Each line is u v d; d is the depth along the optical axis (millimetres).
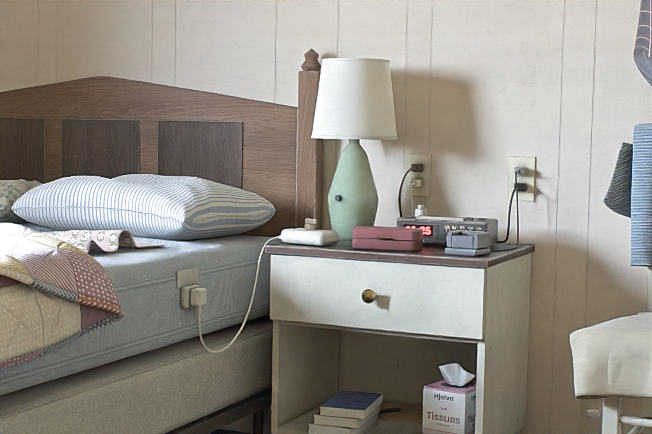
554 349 2918
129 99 3339
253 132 3177
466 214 2992
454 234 2630
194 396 2626
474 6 2947
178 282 2533
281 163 3147
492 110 2945
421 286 2605
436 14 2990
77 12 3461
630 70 2794
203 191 2855
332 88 2848
